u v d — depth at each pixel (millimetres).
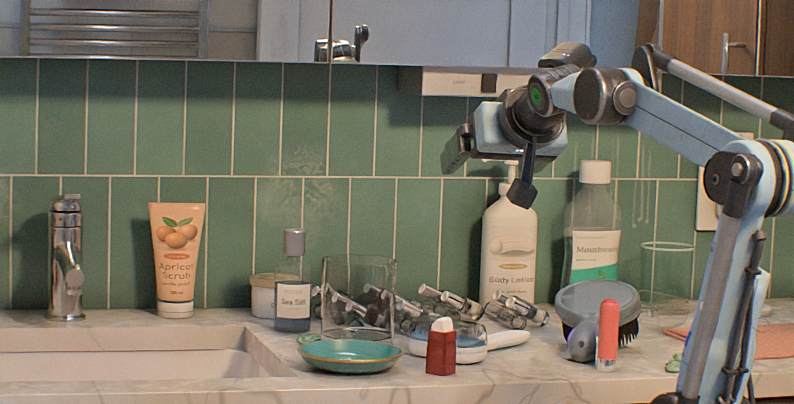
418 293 2366
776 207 1424
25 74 2183
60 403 1742
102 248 2237
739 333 1456
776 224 2509
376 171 2329
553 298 2423
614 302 1947
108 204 2233
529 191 1775
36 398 1735
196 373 2154
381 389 1837
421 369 1937
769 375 1969
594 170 2332
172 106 2241
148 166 2242
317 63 2288
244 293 2298
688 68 1616
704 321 1420
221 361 2161
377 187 2332
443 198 2360
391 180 2336
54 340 2100
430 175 2351
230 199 2277
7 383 1777
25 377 2093
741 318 1452
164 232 2196
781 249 2517
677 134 1572
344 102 2305
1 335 2081
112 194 2233
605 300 1950
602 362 1952
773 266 2516
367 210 2332
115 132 2224
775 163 1415
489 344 2046
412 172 2343
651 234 2454
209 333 2154
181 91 2242
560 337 2160
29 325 2108
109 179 2229
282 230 2302
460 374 1917
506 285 2315
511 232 2308
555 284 2421
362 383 1853
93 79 2208
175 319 2192
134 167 2237
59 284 2140
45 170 2204
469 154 1865
